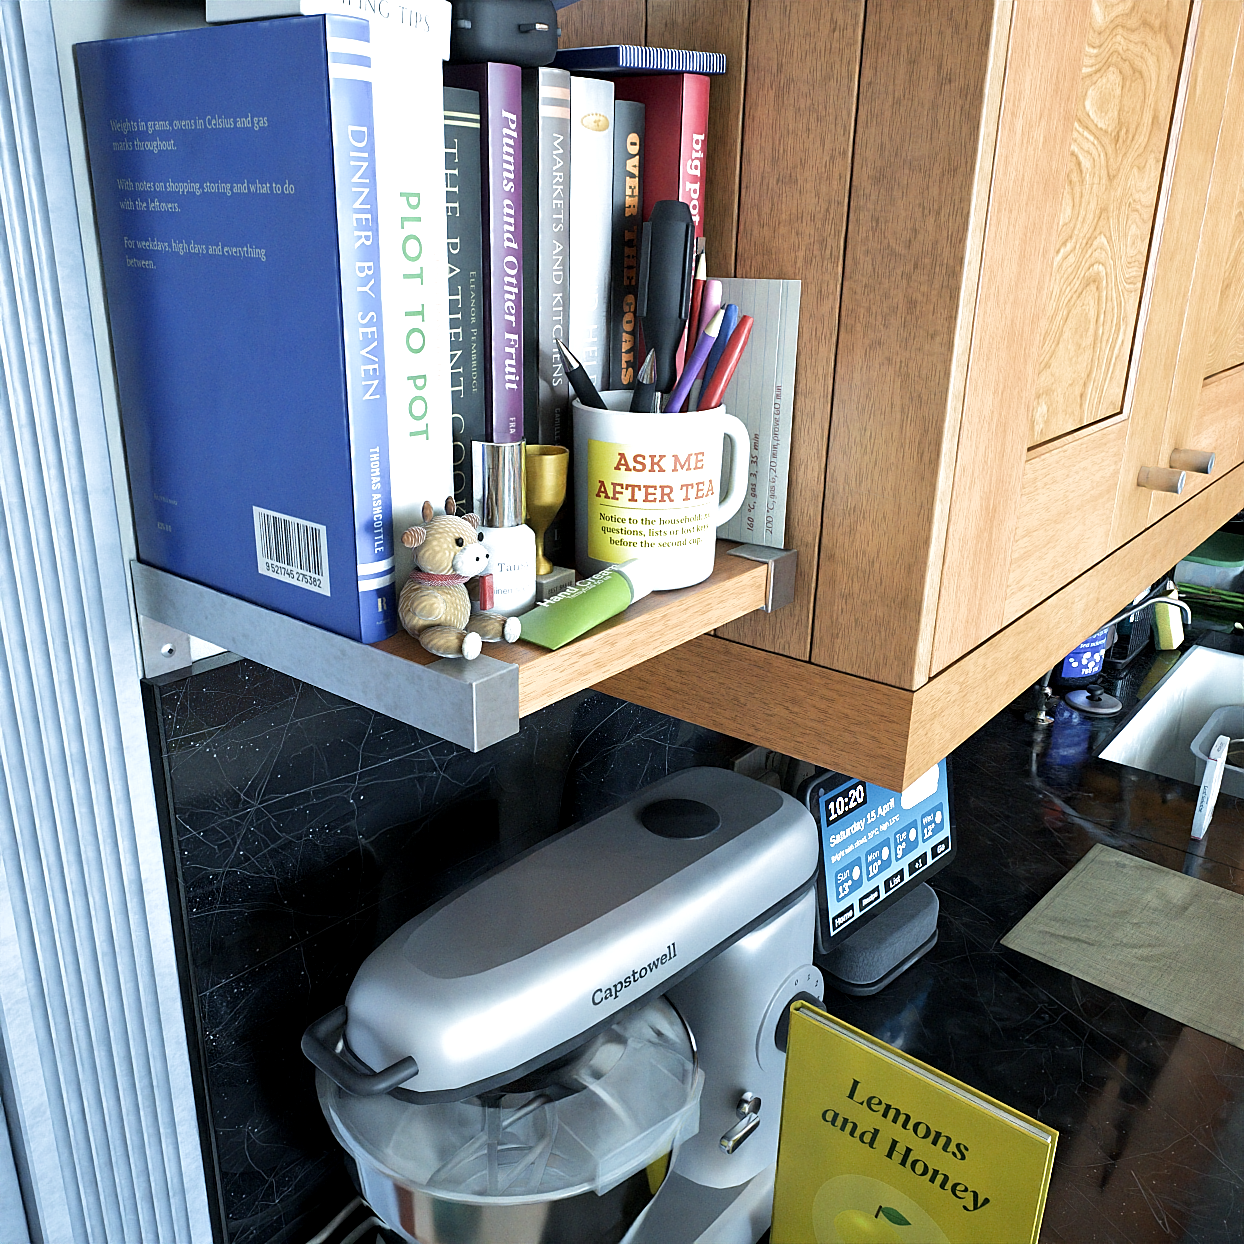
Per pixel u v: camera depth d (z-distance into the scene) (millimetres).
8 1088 625
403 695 503
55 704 588
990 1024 1069
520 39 525
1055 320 713
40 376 547
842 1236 749
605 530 589
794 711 703
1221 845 1385
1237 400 1182
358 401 483
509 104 531
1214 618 2174
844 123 589
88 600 592
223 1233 775
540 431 610
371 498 500
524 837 930
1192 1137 944
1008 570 730
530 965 645
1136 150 761
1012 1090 989
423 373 509
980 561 685
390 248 481
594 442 577
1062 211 679
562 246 587
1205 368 1066
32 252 527
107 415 595
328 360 482
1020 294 636
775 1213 785
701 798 827
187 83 493
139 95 516
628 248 628
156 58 501
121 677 612
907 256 587
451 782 844
